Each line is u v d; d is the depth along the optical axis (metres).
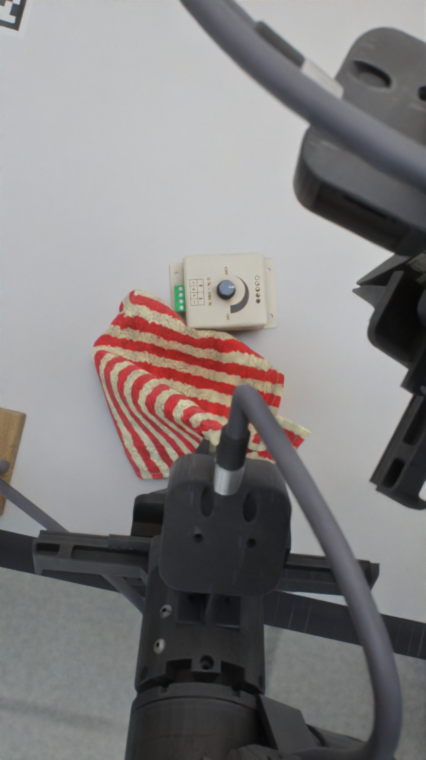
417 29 0.535
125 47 0.524
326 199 0.183
